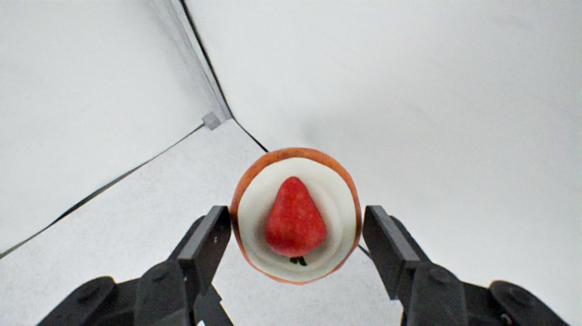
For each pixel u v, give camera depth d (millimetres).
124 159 402
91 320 54
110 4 243
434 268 63
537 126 76
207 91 385
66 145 319
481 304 59
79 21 235
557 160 77
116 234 376
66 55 247
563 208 87
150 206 397
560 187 82
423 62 95
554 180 82
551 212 91
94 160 366
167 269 64
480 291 62
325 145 223
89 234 376
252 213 87
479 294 61
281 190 87
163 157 444
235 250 361
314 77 166
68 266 354
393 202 183
